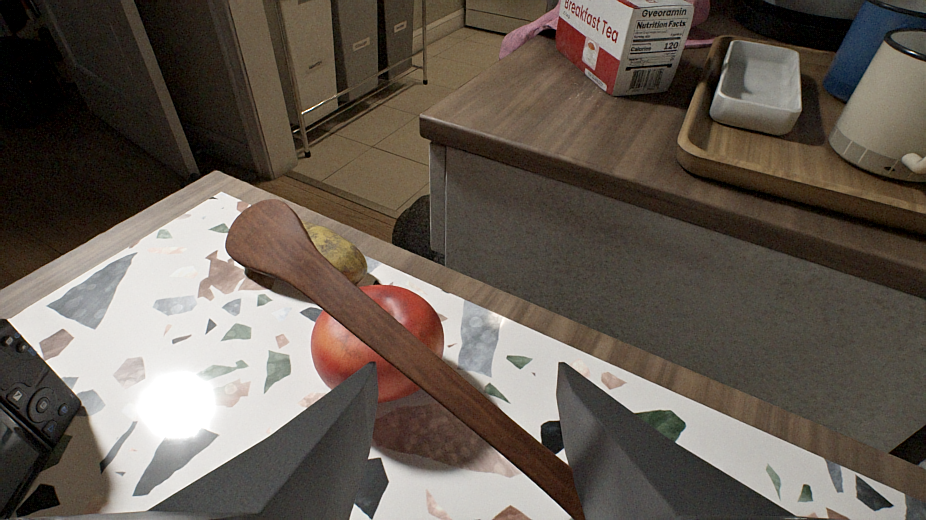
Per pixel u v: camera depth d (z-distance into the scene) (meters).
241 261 0.135
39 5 1.798
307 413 0.096
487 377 0.279
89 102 2.041
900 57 0.314
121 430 0.249
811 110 0.432
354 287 0.123
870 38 0.409
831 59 0.501
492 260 0.484
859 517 0.226
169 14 1.532
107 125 2.044
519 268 0.471
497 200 0.435
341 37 1.860
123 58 1.522
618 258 0.405
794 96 0.410
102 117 2.031
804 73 0.499
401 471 0.238
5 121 1.982
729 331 0.391
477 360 0.288
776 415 0.268
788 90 0.443
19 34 2.450
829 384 0.372
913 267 0.292
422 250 1.193
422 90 2.375
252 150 1.706
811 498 0.232
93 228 1.540
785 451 0.250
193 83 1.683
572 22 0.500
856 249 0.303
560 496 0.107
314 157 1.889
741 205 0.330
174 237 0.363
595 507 0.096
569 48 0.515
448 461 0.242
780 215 0.323
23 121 1.996
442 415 0.261
